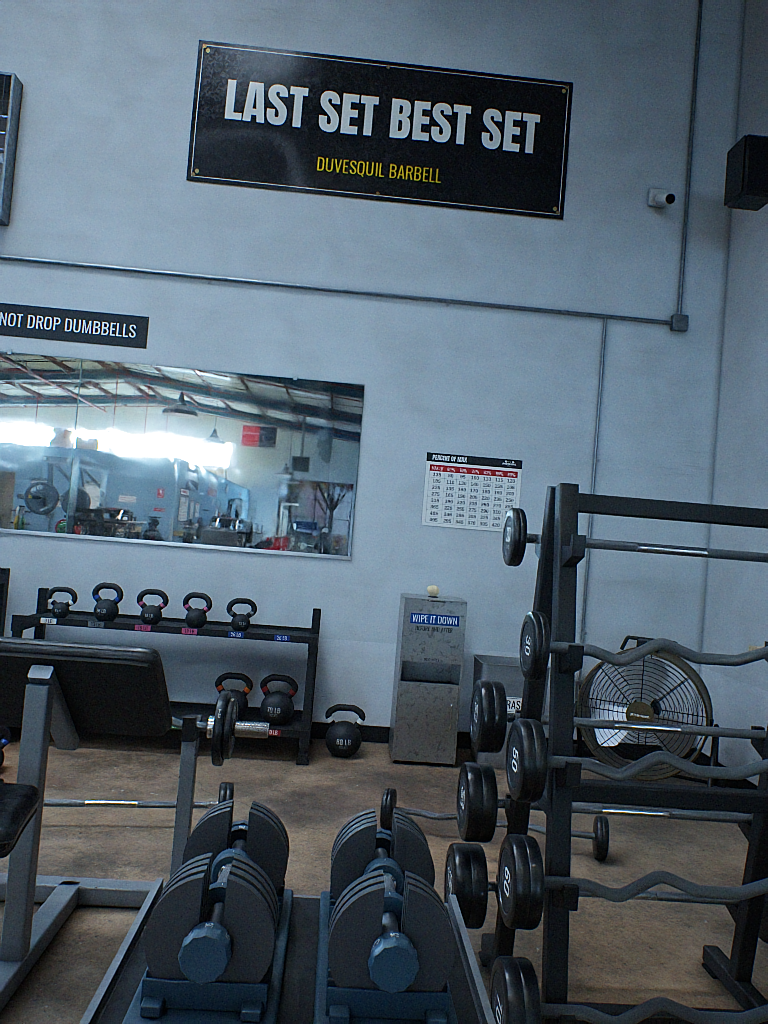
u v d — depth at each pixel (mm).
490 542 5040
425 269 5069
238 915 1091
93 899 2594
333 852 1372
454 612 4557
